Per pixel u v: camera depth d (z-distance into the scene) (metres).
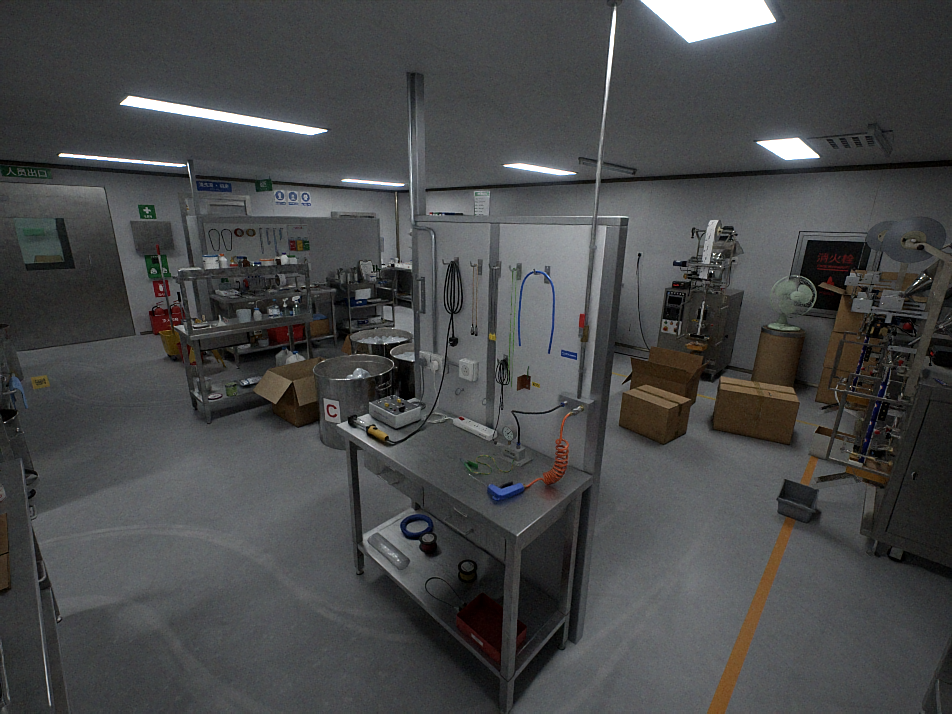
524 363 1.804
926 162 4.136
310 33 1.534
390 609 2.072
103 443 3.527
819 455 3.501
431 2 1.301
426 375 2.274
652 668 1.819
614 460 3.416
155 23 1.478
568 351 1.643
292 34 1.545
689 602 2.141
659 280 6.071
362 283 6.393
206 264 3.661
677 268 5.878
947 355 2.442
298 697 1.684
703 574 2.315
